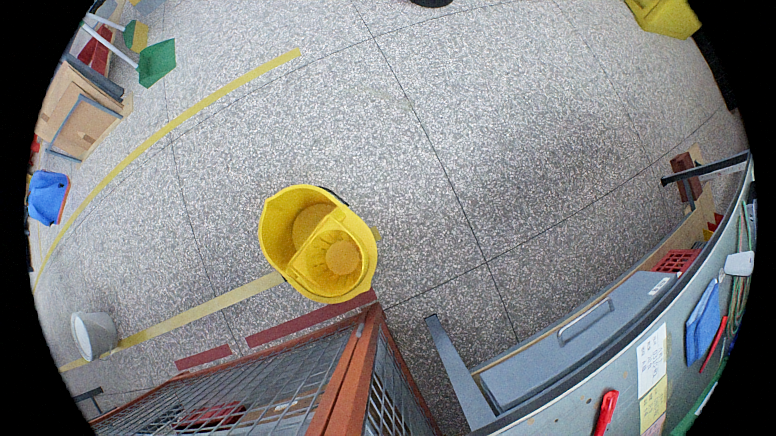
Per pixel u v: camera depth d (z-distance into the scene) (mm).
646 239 1048
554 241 1054
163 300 1045
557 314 1031
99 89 888
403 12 1138
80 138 992
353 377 429
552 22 1136
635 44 1135
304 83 1112
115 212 1080
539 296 1038
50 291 1043
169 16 1174
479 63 1114
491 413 369
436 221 1064
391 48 1122
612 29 1141
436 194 1071
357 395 368
